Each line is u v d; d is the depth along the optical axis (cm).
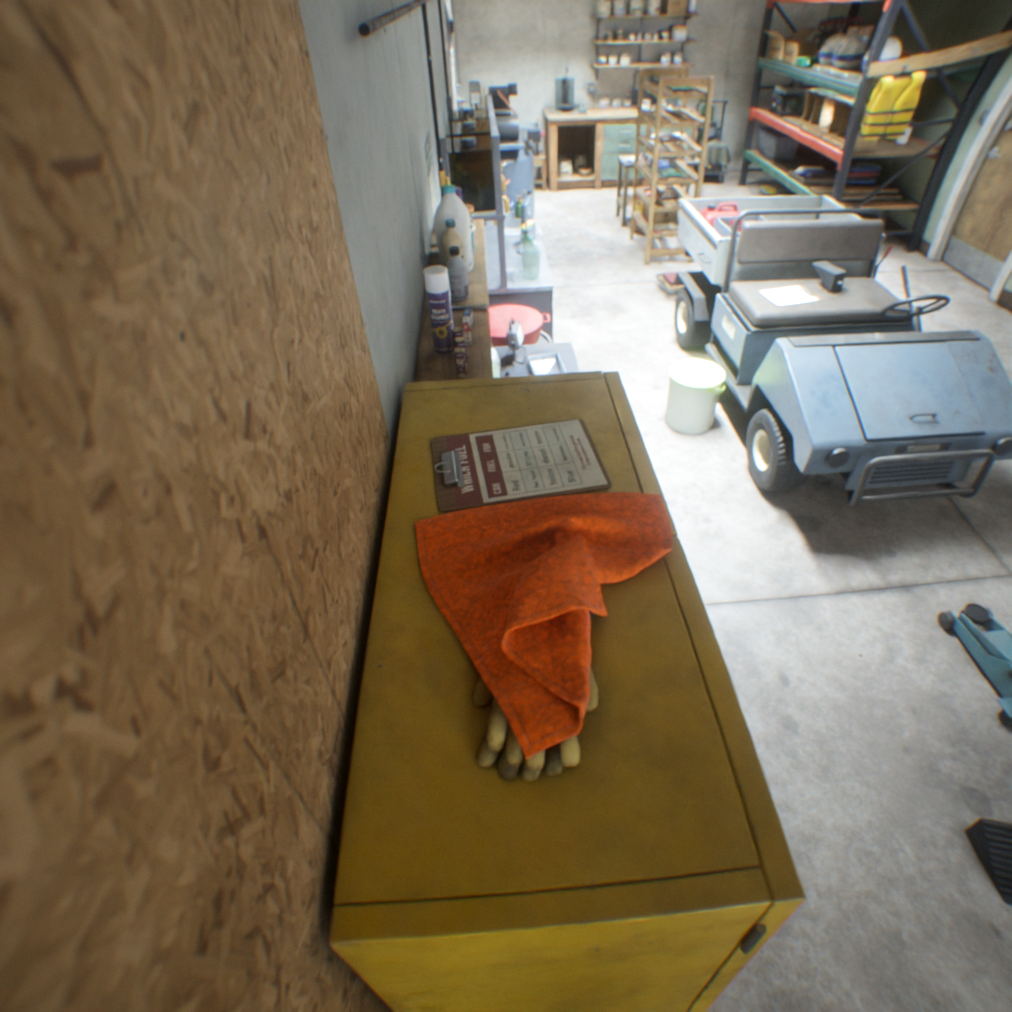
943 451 297.1
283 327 67.6
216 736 45.6
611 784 72.3
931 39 605.7
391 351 136.8
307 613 68.8
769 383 330.9
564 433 124.9
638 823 68.8
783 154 742.1
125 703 34.9
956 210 579.4
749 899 62.1
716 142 797.4
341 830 74.4
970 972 189.3
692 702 79.8
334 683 77.0
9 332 28.2
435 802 71.5
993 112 536.0
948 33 588.3
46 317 30.6
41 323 30.2
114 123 37.6
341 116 101.4
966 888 202.7
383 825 69.6
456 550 101.2
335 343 89.4
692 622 89.7
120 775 33.7
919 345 311.9
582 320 530.3
